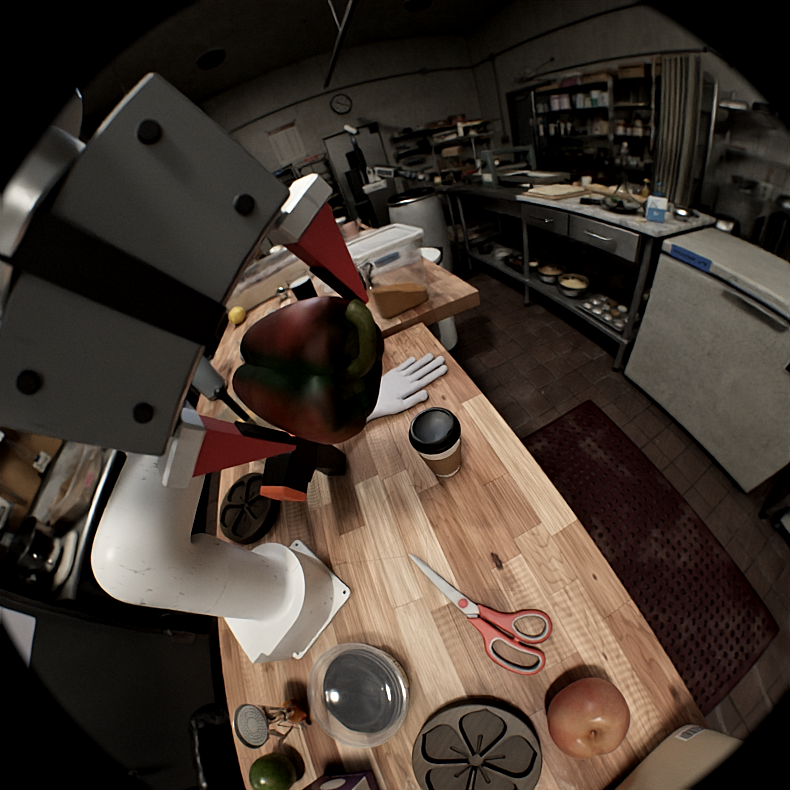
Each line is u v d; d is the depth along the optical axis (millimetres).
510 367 1722
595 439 1245
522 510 340
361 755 181
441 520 361
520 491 357
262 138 2812
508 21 1711
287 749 186
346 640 280
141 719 358
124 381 53
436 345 603
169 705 480
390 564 337
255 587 223
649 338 1109
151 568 132
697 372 903
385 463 443
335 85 2599
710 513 835
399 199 1910
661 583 755
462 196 2347
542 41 1673
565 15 1196
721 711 350
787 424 532
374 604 306
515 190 1557
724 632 525
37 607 283
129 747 255
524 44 1873
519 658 228
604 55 1314
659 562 807
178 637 709
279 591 253
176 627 1058
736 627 516
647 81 1114
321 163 3435
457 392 501
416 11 1594
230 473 517
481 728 177
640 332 1150
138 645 535
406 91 2951
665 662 169
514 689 207
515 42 1933
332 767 171
